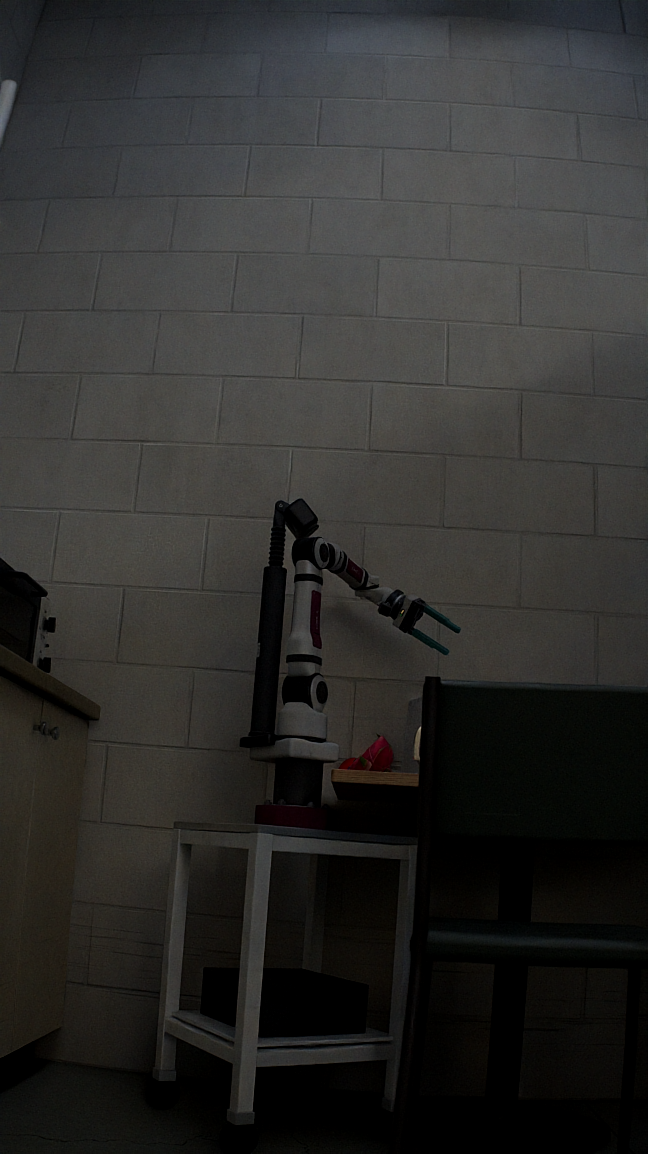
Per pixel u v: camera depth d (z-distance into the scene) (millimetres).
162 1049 2019
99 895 2447
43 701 2124
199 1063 2334
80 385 2785
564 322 2756
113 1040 2357
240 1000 1780
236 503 2674
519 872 2077
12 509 2706
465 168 2900
